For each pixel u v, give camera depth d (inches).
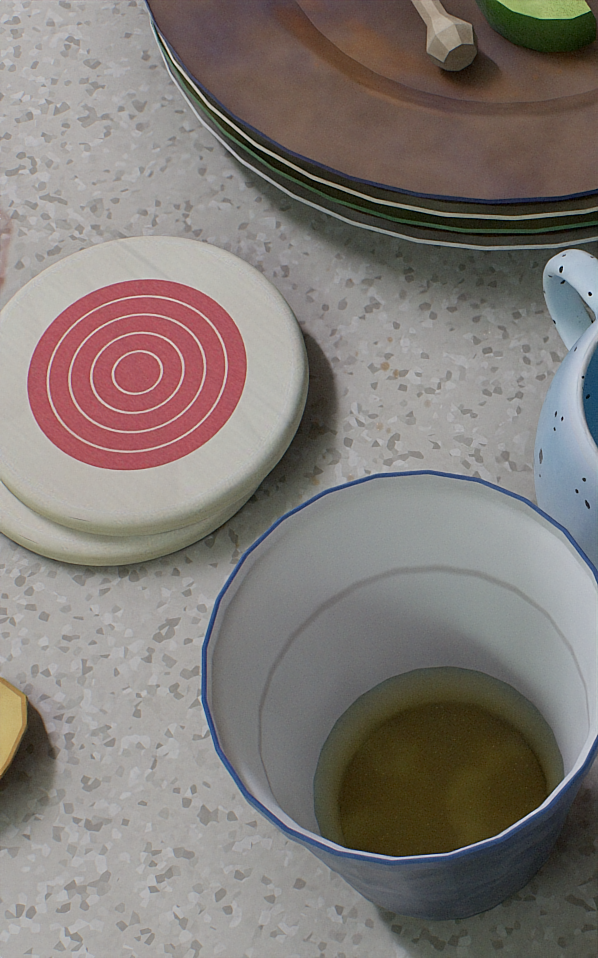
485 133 23.19
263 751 18.29
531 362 23.66
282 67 23.60
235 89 23.36
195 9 23.93
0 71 25.60
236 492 22.14
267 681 18.45
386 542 18.49
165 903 20.66
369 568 18.78
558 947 20.47
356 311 23.97
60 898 20.68
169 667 21.86
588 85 23.97
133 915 20.60
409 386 23.50
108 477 22.09
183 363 22.76
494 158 22.98
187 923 20.56
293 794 19.00
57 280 23.27
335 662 19.67
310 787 19.99
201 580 22.34
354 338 23.80
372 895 19.16
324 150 22.96
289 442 22.59
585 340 20.22
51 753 21.40
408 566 18.95
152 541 22.17
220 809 21.12
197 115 24.30
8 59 25.69
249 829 21.03
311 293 24.08
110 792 21.20
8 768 21.32
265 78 23.49
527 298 24.07
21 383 22.63
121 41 25.83
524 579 18.57
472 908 19.46
